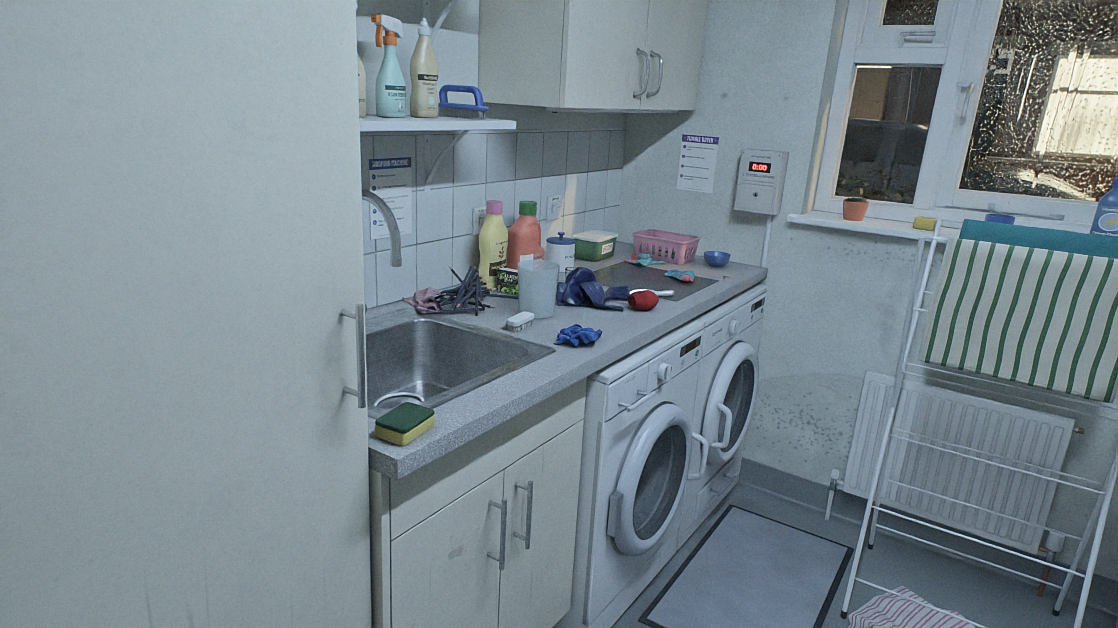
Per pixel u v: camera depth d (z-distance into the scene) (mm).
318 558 1173
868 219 2579
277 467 1064
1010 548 2474
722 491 2609
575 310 2054
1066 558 2394
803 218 2568
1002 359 1859
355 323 1131
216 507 993
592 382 1777
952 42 2379
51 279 768
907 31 2460
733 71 2636
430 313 1938
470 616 1557
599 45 2071
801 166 2576
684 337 2105
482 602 1586
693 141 2776
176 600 974
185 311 896
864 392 2563
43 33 719
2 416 759
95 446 842
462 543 1472
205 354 930
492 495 1528
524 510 1655
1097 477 2296
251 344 983
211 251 907
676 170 2842
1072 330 1768
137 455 885
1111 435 2251
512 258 2300
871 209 2620
